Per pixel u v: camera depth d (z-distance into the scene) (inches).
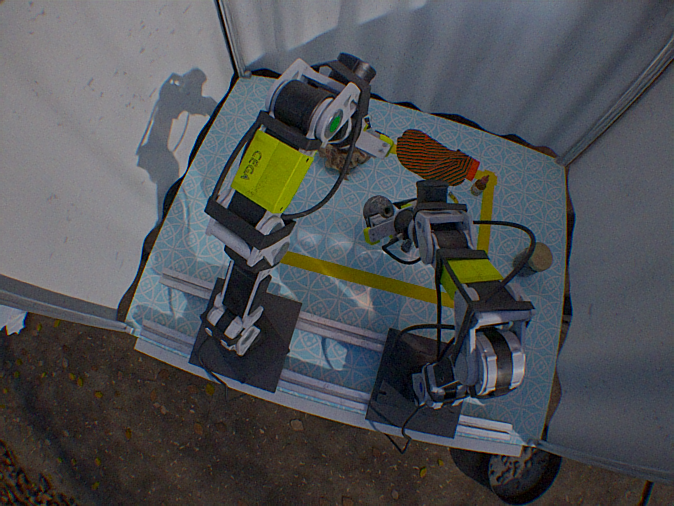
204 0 26.84
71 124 18.21
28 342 58.35
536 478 51.17
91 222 23.56
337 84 14.36
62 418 54.06
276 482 52.83
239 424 55.85
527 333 29.93
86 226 22.96
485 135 36.64
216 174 34.48
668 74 17.59
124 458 52.69
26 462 49.86
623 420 18.32
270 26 32.02
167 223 32.80
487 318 13.57
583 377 24.89
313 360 29.18
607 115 26.43
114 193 24.94
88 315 23.35
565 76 26.17
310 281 31.26
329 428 55.99
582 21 19.56
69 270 21.85
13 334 58.62
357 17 27.96
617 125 26.38
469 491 52.12
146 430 54.69
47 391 55.49
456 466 53.72
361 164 34.98
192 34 27.31
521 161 35.73
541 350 29.42
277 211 15.39
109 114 21.70
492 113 34.18
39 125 15.39
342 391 26.94
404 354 27.30
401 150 35.33
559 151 35.71
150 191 30.61
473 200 34.00
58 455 51.46
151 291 30.71
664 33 15.36
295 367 28.98
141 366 58.29
